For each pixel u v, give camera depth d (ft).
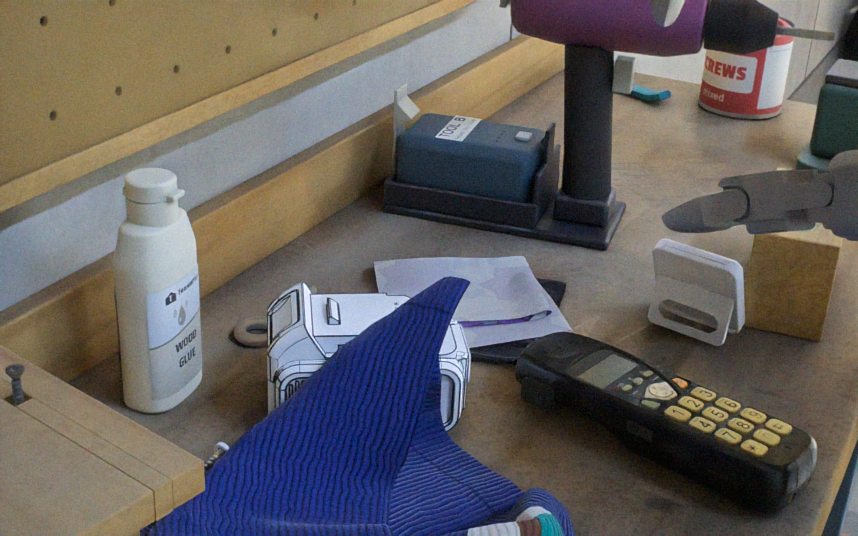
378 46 3.269
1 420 1.321
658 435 2.152
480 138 3.105
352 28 2.968
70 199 2.332
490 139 3.101
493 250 3.003
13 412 1.335
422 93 3.486
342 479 2.044
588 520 2.047
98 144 2.242
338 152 3.097
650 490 2.130
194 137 2.636
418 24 3.261
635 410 2.178
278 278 2.819
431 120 3.217
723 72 3.961
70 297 2.312
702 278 2.568
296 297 2.251
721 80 3.975
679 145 3.748
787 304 2.631
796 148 3.766
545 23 2.889
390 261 2.839
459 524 1.981
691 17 2.782
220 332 2.578
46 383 1.392
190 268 2.243
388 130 3.314
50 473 1.238
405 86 3.196
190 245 2.231
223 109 2.560
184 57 2.410
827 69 10.381
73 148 2.190
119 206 2.467
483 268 2.833
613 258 2.989
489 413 2.334
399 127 3.180
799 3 8.582
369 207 3.216
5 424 1.314
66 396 1.369
